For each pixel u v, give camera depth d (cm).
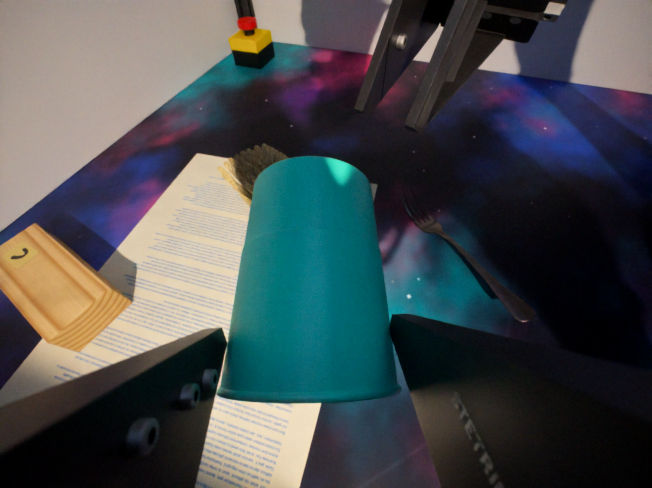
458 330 7.4
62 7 36.0
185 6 52.0
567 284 30.0
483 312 28.5
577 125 46.1
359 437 22.9
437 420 7.4
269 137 46.7
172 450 6.3
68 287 27.3
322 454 22.3
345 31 61.7
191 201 38.8
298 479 21.4
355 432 23.1
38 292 27.1
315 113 50.4
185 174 42.0
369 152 43.6
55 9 35.4
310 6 60.4
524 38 15.4
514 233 34.0
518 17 13.9
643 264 31.0
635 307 28.3
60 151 40.4
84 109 41.7
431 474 21.4
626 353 25.8
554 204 36.5
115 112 46.0
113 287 29.5
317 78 57.8
